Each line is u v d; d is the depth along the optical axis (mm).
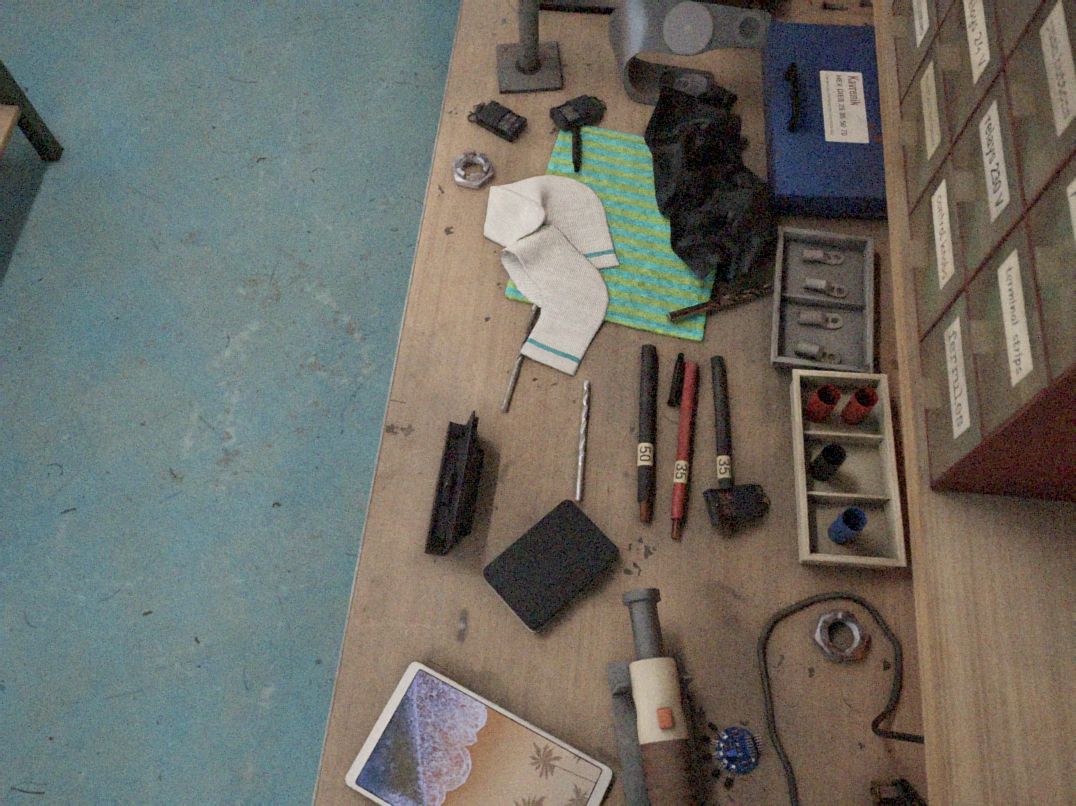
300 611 1775
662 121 1119
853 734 841
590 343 1013
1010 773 529
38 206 2184
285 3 2452
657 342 1013
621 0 1213
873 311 1001
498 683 863
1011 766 531
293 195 2189
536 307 1027
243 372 1993
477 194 1099
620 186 1096
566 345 1008
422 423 975
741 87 1164
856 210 1062
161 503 1870
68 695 1715
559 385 992
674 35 1089
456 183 1103
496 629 884
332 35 2402
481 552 916
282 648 1746
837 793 820
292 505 1865
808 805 816
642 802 816
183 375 1992
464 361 1006
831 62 1125
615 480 946
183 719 1695
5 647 1753
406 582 904
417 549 918
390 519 932
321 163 2227
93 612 1779
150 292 2080
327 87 2328
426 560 913
